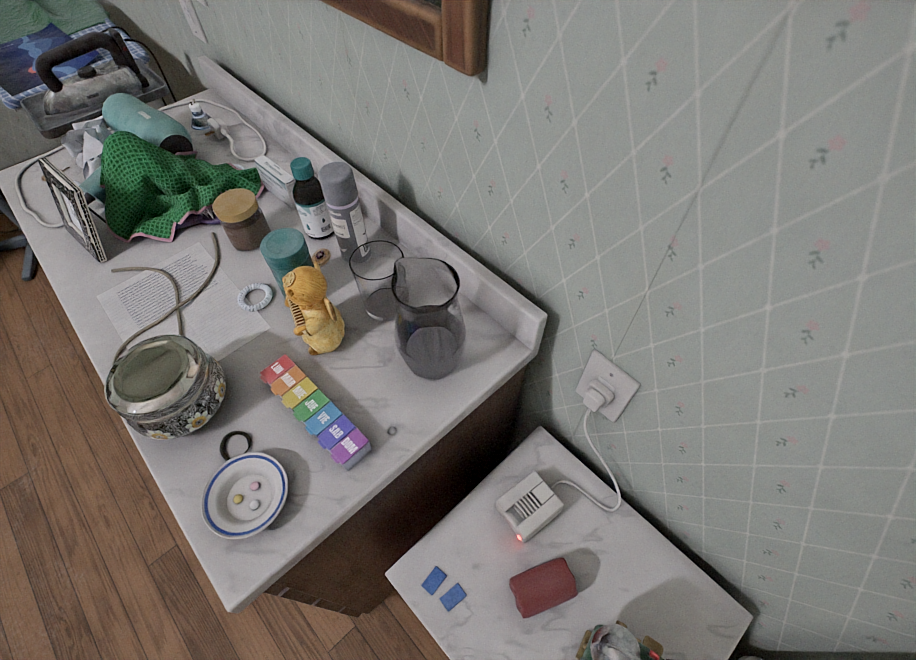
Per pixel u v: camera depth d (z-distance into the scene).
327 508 0.534
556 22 0.385
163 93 1.118
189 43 1.153
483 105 0.507
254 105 0.928
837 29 0.258
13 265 1.963
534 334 0.625
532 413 0.885
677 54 0.329
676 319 0.477
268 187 0.852
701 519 0.657
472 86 0.502
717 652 0.630
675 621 0.652
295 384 0.600
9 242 1.986
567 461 0.789
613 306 0.539
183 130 0.871
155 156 0.758
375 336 0.673
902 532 0.417
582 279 0.553
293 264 0.630
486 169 0.567
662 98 0.356
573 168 0.464
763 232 0.357
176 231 0.804
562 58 0.401
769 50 0.288
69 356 1.693
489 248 0.665
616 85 0.378
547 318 0.658
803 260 0.346
